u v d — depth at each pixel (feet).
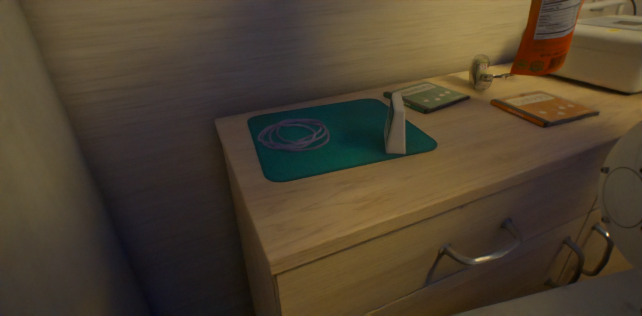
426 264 1.608
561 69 2.611
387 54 2.599
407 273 1.573
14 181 1.218
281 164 1.662
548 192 1.800
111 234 2.170
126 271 2.305
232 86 2.208
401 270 1.540
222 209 2.597
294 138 1.907
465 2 2.688
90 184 1.997
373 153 1.728
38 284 1.219
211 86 2.151
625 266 3.051
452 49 2.847
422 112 2.178
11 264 1.092
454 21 2.726
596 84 2.440
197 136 2.258
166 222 2.446
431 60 2.805
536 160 1.630
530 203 1.771
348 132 1.951
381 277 1.498
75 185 1.768
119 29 1.814
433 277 1.691
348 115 2.169
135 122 2.057
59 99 1.822
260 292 1.993
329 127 2.020
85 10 1.719
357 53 2.486
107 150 2.061
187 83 2.082
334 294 1.408
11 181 1.199
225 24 2.024
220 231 2.681
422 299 1.745
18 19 1.551
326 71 2.445
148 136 2.125
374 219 1.295
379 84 2.693
